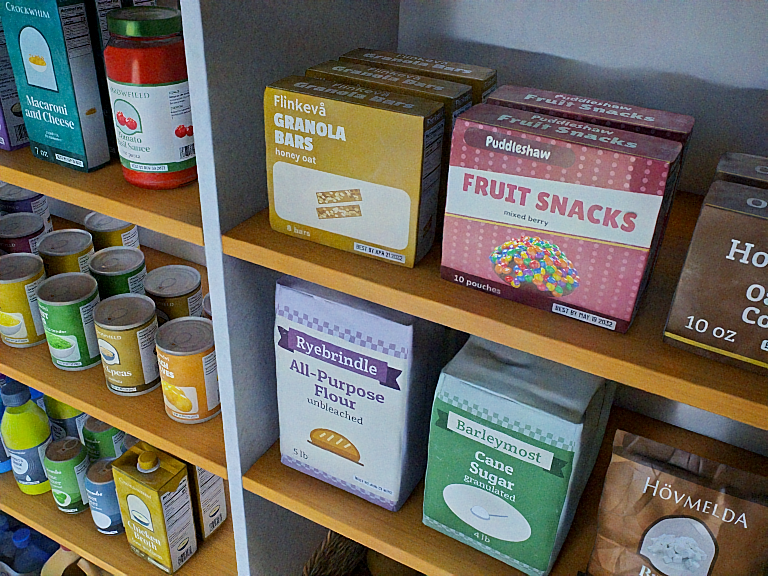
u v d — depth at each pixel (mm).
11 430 1152
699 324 523
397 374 691
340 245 646
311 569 980
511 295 585
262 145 686
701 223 491
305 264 631
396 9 846
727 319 511
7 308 979
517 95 594
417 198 588
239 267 709
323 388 745
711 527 607
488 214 561
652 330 561
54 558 1370
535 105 573
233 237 661
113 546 1145
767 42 695
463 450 693
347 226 633
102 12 726
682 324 530
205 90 596
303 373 749
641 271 522
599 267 537
